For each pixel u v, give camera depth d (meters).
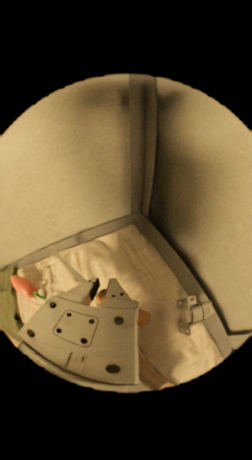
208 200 0.130
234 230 0.095
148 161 0.163
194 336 0.074
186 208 0.187
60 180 0.144
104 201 0.231
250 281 0.057
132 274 0.166
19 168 0.071
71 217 0.216
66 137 0.089
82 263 0.180
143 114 0.086
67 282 0.152
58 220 0.201
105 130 0.110
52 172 0.124
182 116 0.065
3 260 0.136
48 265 0.171
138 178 0.201
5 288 0.081
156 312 0.120
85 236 0.226
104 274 0.166
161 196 0.249
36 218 0.163
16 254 0.171
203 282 0.187
